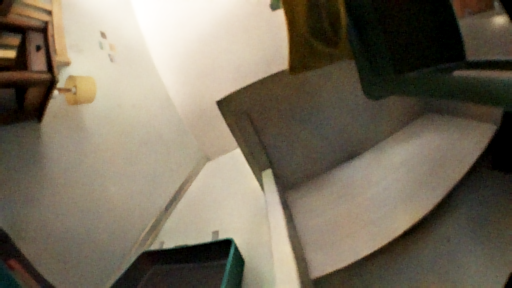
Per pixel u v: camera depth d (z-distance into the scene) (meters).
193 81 2.106
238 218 0.829
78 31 0.631
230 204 1.009
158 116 1.674
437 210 0.264
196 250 0.576
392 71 0.160
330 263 0.253
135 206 0.911
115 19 1.149
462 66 0.129
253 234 0.664
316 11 0.174
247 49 1.963
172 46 1.919
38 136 0.353
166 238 0.894
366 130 0.522
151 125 1.488
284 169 0.574
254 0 1.678
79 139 0.635
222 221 0.862
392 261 0.257
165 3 1.653
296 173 0.579
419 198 0.238
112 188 0.784
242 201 0.981
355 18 0.173
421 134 0.401
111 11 1.067
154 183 1.217
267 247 0.558
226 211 0.948
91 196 0.607
